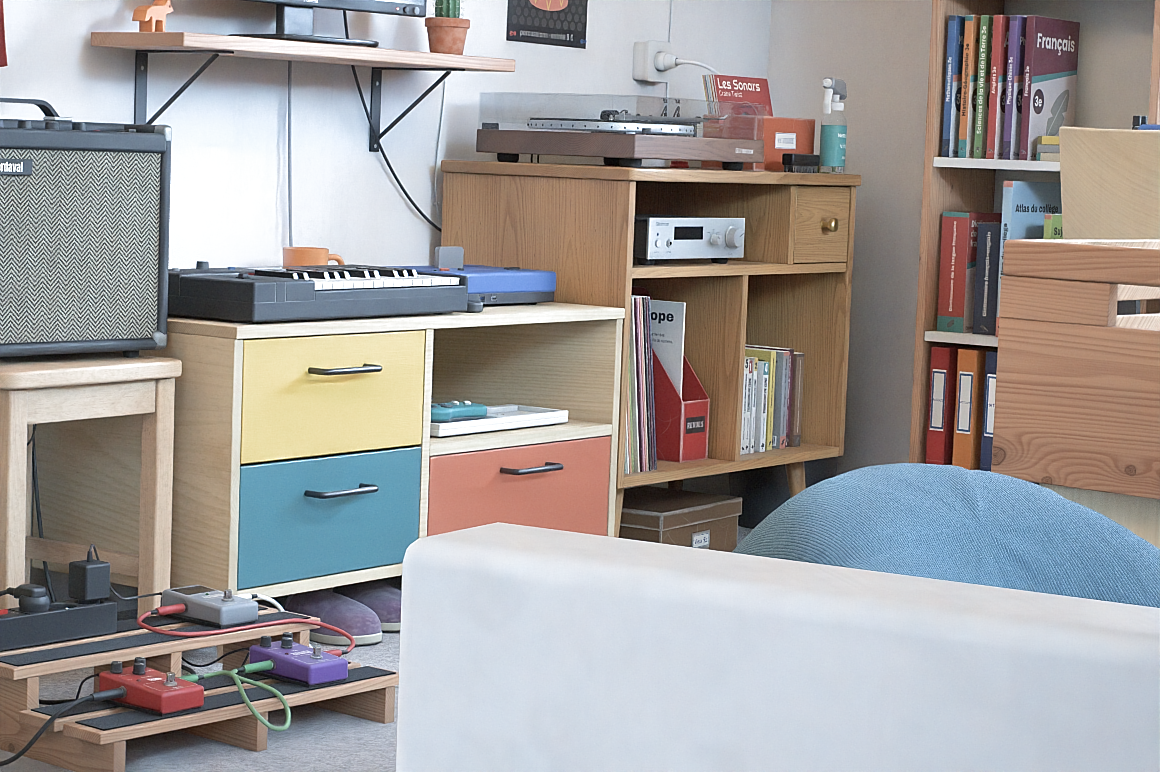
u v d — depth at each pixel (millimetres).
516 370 4398
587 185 4310
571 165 4323
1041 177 4994
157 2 3831
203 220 4078
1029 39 4731
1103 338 2322
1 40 3570
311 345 3654
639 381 4367
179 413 3598
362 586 3973
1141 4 4847
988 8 4969
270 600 3472
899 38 5206
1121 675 211
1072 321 2344
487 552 244
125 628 3290
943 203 4890
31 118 3769
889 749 222
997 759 217
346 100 4330
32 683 3049
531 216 4387
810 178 4706
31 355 3503
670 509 4620
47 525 3781
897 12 5206
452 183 4490
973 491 1956
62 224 3389
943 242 4874
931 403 4883
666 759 234
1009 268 2388
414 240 4508
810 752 226
